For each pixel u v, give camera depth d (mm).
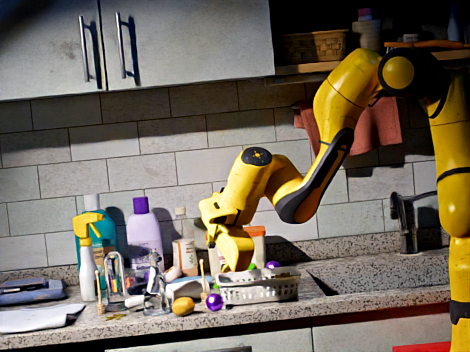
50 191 2866
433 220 2949
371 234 2929
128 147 2871
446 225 2049
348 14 2898
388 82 2077
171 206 2893
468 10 2921
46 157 2858
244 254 2276
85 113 2856
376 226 2939
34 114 2846
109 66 2562
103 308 2442
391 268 2807
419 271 2813
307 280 2630
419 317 2380
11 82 2548
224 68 2582
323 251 2922
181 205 2895
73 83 2559
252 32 2580
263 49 2585
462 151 2081
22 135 2848
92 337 2310
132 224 2789
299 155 2907
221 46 2577
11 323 2381
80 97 2851
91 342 2351
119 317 2381
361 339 2375
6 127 2843
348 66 2167
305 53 2705
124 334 2315
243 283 2381
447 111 2085
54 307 2540
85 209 2772
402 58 2061
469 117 2083
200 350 2350
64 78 2556
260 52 2585
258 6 2576
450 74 2097
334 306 2344
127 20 2556
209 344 2350
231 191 2247
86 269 2614
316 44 2704
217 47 2577
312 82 2894
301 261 2922
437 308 2382
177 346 2346
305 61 2707
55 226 2875
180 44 2570
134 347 2339
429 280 2817
